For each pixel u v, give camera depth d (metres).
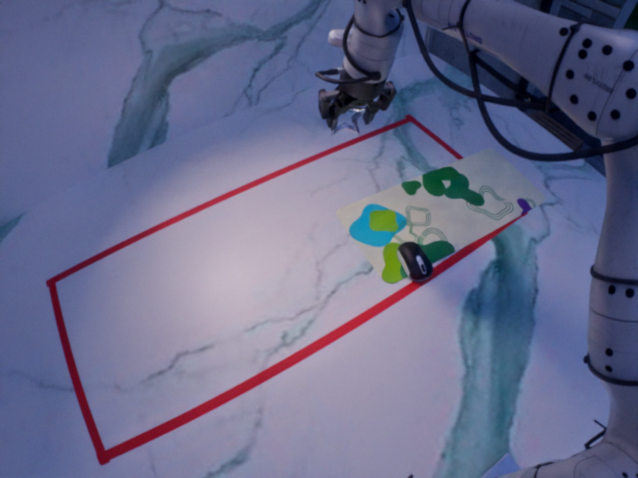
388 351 0.761
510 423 0.654
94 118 0.971
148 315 0.811
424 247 0.910
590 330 0.319
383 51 0.538
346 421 0.678
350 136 1.160
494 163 1.088
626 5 2.627
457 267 0.877
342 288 0.851
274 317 0.811
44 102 0.847
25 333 0.768
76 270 0.880
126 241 0.934
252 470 0.621
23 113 0.826
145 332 0.786
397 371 0.735
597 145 2.475
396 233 0.936
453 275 0.864
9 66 0.732
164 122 1.117
